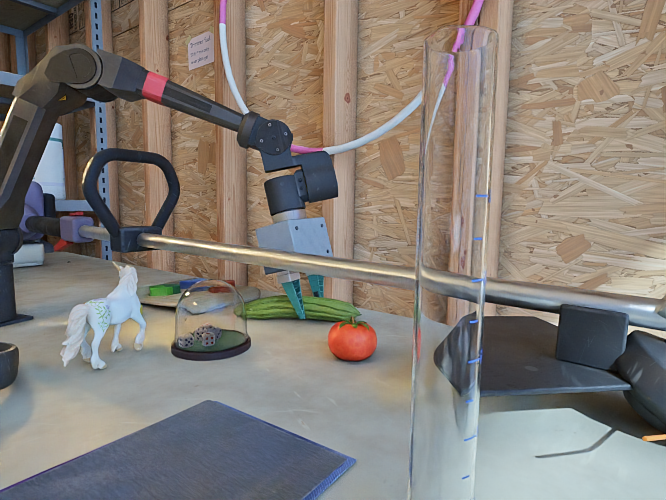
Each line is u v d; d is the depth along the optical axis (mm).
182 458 289
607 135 732
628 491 269
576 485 274
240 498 251
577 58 750
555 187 787
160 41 1458
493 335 431
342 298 1050
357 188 1054
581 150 757
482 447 315
